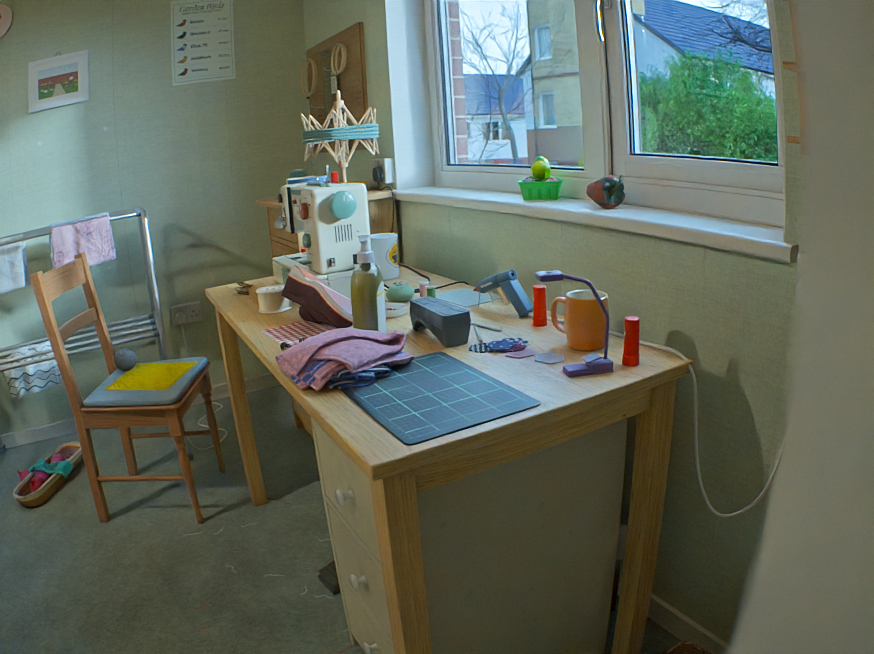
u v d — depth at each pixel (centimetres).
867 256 9.7
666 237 116.8
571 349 114.7
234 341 189.0
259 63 269.6
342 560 128.8
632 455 142.0
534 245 159.4
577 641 125.1
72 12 217.0
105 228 212.0
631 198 146.1
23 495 202.0
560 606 118.4
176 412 181.9
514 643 114.7
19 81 213.7
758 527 111.0
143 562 172.9
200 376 203.7
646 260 126.6
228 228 283.3
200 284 282.9
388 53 206.4
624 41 137.4
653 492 112.3
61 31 217.2
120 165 250.3
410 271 188.5
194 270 279.9
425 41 211.3
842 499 11.0
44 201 235.8
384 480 82.3
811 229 10.8
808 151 10.4
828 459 11.2
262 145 281.2
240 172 279.4
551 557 112.8
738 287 107.1
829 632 11.3
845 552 10.9
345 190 151.2
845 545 10.9
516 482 103.4
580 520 114.1
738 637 14.0
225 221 281.7
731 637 119.8
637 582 118.4
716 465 119.3
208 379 217.6
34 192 232.2
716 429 117.9
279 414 278.7
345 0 228.6
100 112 238.9
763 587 13.2
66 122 231.8
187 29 247.6
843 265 10.3
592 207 143.4
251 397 299.3
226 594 160.5
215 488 217.3
